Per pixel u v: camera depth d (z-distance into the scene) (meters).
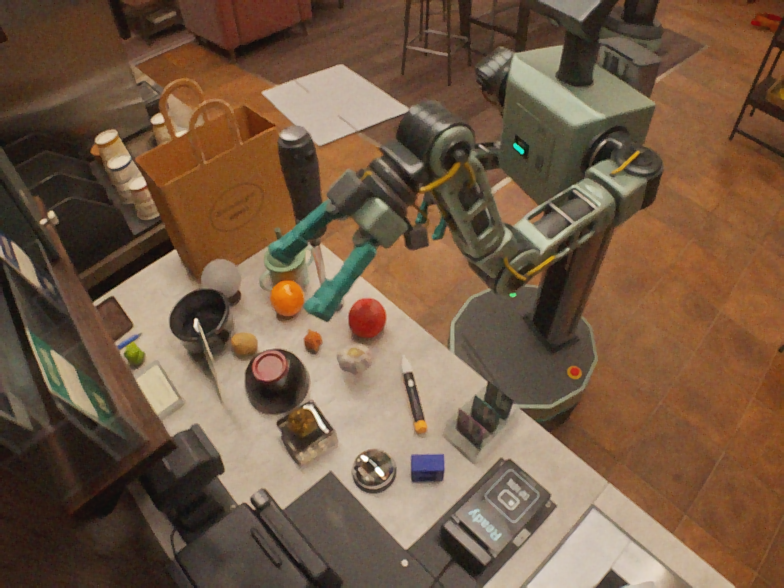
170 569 0.574
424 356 0.927
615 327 2.048
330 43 3.883
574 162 0.944
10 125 1.139
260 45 3.940
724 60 3.843
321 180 2.701
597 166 0.847
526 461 0.793
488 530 0.665
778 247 2.339
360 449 0.815
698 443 1.696
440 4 4.449
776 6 4.996
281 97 3.300
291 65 3.642
